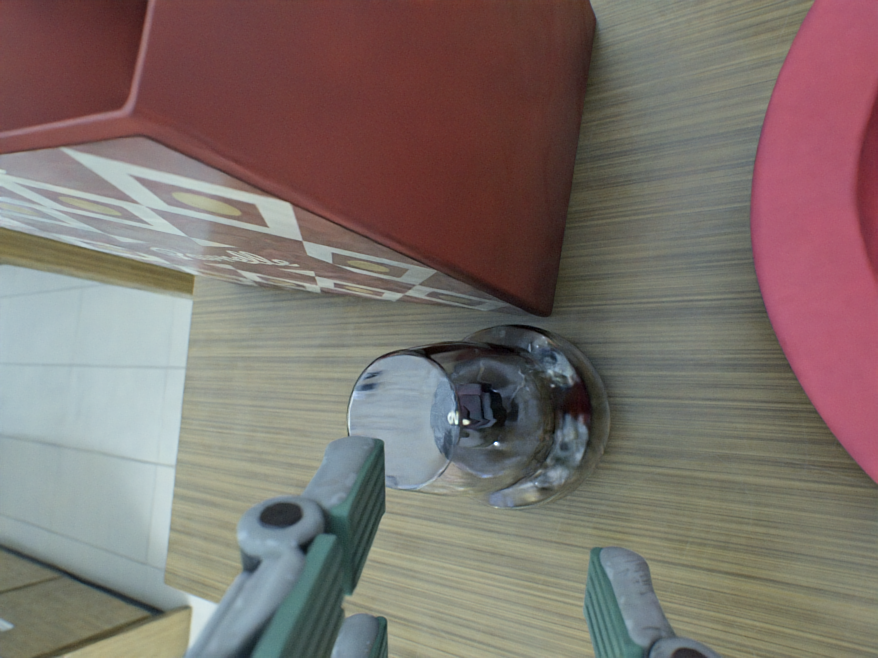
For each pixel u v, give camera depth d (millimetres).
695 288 218
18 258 505
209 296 380
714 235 216
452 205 156
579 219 247
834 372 122
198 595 345
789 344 127
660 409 218
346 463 110
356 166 117
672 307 221
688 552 206
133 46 291
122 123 79
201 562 348
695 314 216
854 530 182
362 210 121
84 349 1932
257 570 82
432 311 282
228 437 350
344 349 309
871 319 119
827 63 134
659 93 236
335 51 108
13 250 502
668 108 233
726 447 204
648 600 110
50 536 1880
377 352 296
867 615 177
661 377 220
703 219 219
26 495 2007
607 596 112
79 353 1947
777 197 138
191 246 203
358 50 113
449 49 144
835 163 133
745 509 198
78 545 1783
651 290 226
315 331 323
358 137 117
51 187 134
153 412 1666
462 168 158
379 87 121
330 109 108
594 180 246
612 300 234
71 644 1218
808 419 192
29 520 1970
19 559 1749
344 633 131
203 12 82
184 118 82
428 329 281
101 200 140
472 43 155
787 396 196
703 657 95
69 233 227
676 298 221
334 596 86
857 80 131
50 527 1888
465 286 188
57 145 97
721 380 208
